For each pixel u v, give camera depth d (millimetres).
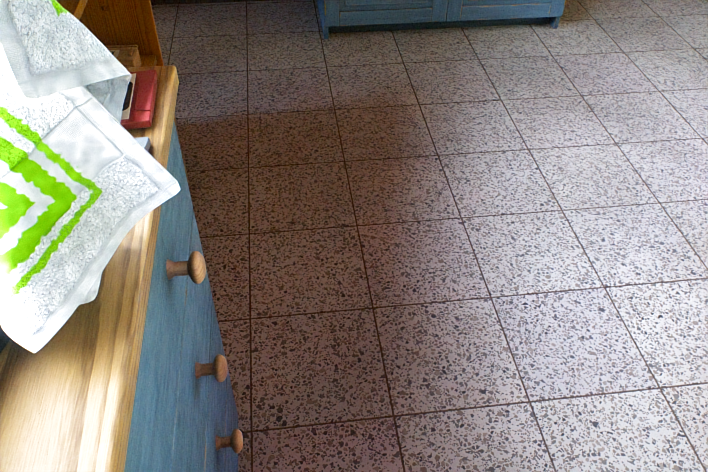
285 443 1290
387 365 1431
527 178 1932
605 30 2668
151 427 527
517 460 1271
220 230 1746
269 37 2579
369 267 1652
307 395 1372
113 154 377
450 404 1361
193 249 830
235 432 901
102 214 397
